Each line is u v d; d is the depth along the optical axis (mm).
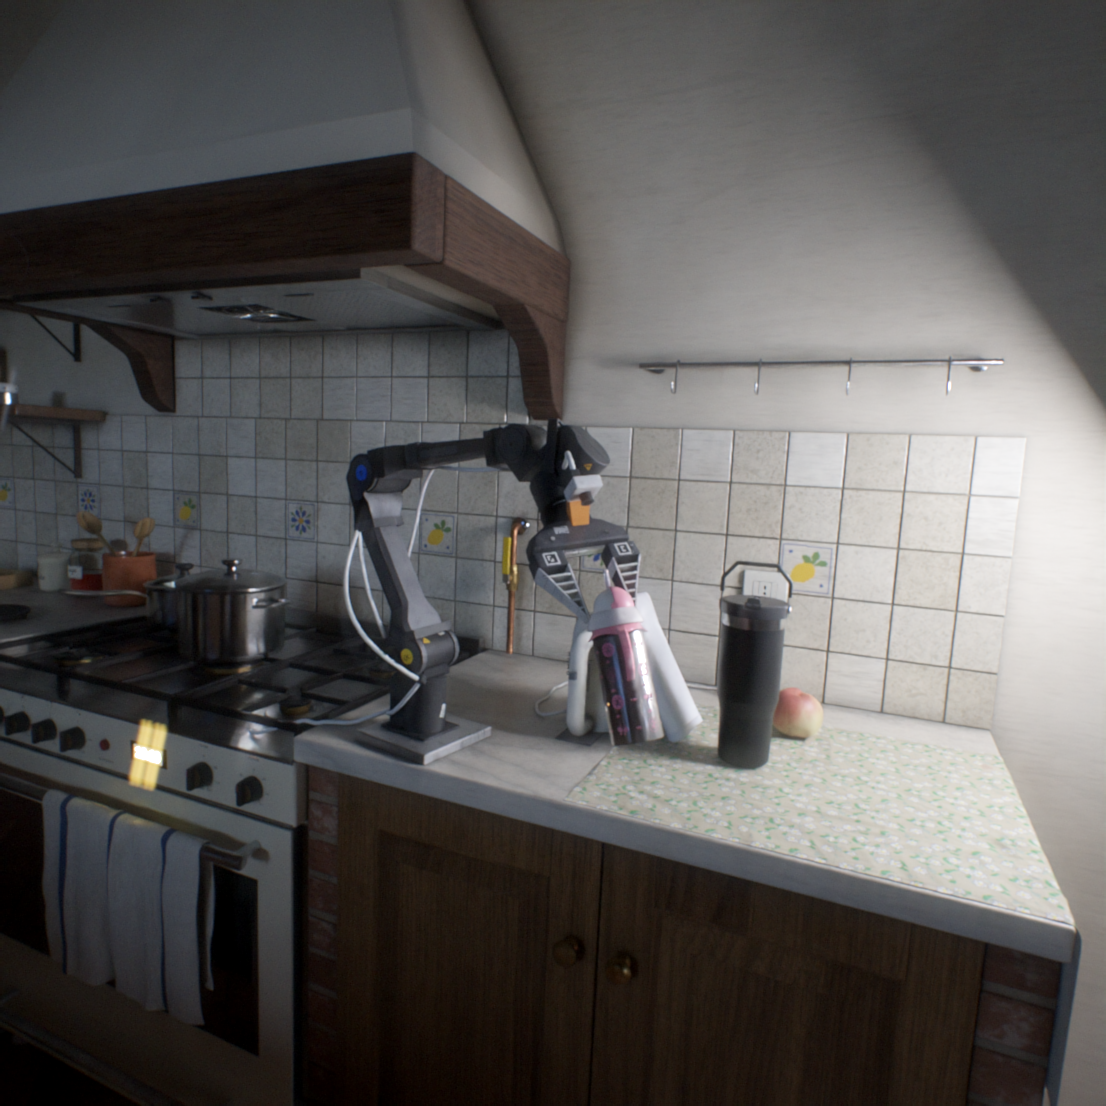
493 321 1572
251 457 1903
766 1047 876
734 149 1361
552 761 1064
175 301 1428
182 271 1211
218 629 1459
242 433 1903
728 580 1433
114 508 2129
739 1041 889
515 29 1510
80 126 1344
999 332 1221
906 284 1269
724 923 881
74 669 1396
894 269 1275
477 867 1026
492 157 1275
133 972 1238
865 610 1337
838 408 1332
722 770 1056
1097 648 1209
